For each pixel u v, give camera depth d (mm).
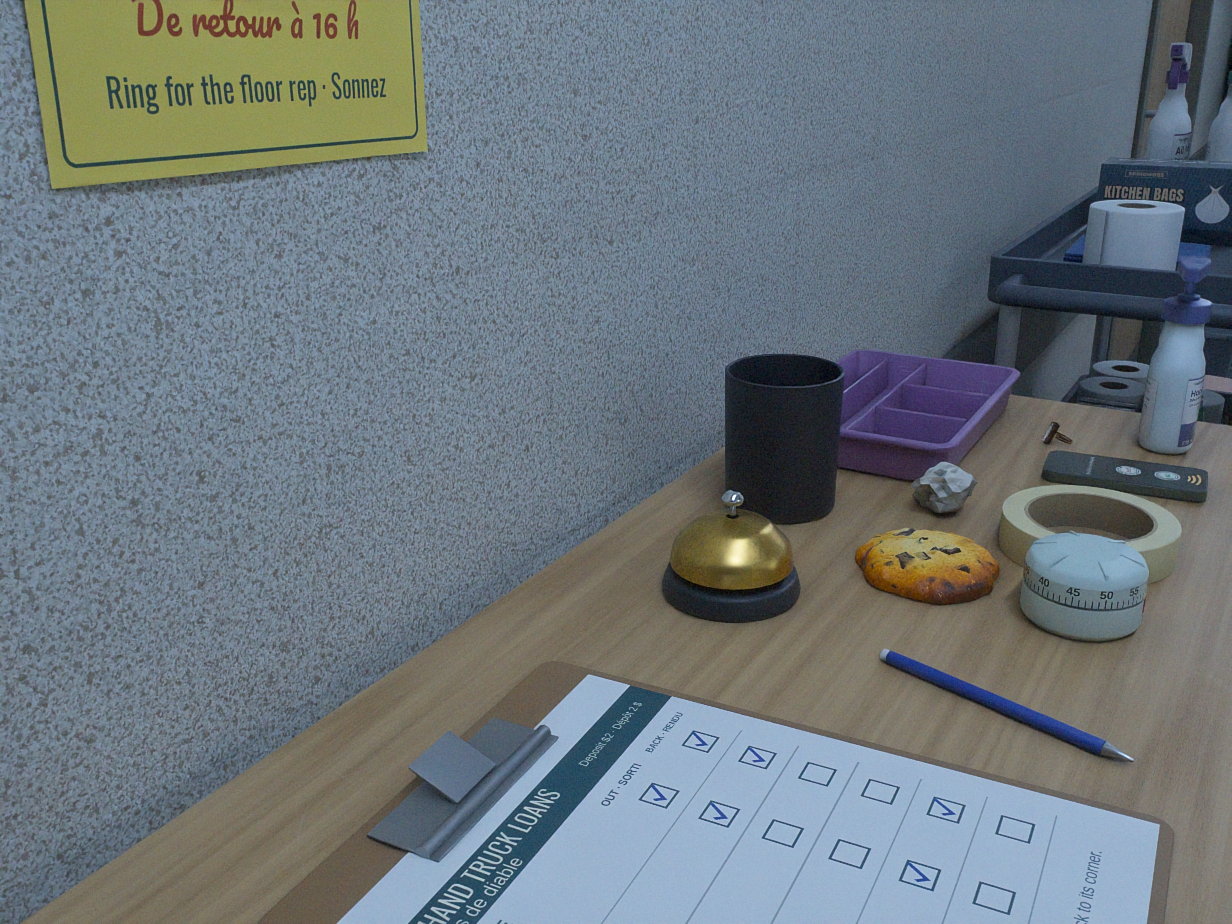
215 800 532
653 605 700
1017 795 519
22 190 430
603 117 752
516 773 538
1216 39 3557
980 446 943
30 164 431
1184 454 918
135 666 512
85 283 459
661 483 914
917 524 803
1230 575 723
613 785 531
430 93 609
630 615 688
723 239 930
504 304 696
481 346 684
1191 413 902
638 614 689
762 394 773
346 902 465
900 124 1241
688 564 684
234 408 534
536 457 755
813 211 1079
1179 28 3128
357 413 604
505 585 751
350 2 547
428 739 574
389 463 633
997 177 1624
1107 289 1375
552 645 657
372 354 606
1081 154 2099
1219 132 1819
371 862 486
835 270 1154
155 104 469
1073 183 2084
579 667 629
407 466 646
